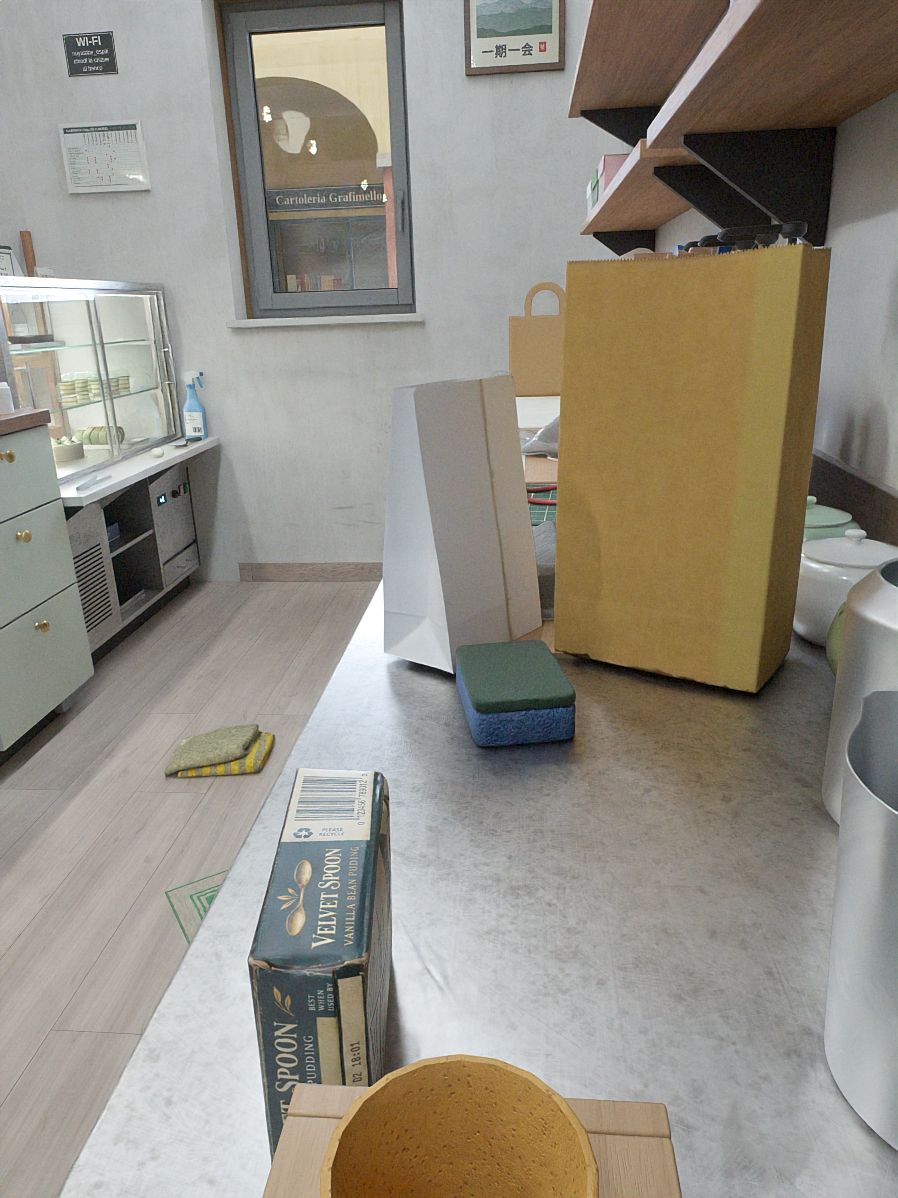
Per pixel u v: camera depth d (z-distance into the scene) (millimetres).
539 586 711
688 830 439
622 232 2355
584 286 565
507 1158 155
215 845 1966
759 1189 262
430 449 590
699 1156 272
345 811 308
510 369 2453
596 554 615
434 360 3483
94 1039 1450
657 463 575
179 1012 336
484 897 395
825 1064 303
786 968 347
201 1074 308
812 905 382
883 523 807
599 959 355
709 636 582
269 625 3330
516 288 3362
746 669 574
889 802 318
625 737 534
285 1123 178
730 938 364
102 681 2873
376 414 3579
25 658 2327
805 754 507
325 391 3566
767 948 358
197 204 3367
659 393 563
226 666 2959
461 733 546
